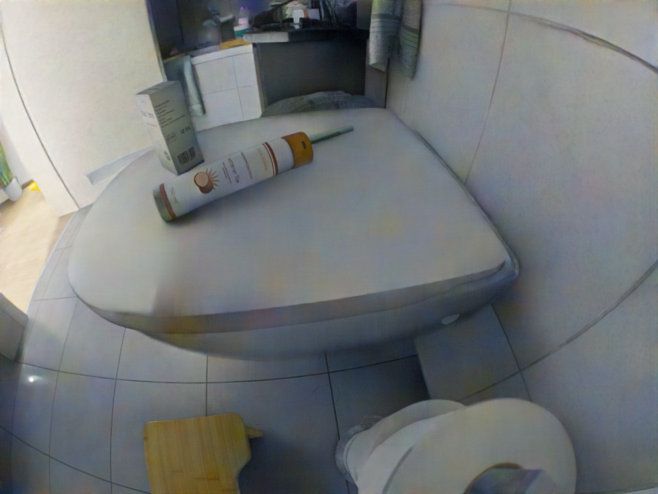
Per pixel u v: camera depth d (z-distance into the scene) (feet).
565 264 0.595
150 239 0.771
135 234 0.793
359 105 1.818
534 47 0.486
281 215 0.808
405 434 0.431
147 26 2.143
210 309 0.611
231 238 0.755
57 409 1.420
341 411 1.697
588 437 0.390
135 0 1.771
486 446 0.283
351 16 1.481
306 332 0.804
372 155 1.026
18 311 1.874
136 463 1.300
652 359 0.242
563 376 0.571
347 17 1.518
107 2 1.568
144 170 1.095
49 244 2.984
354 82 2.146
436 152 1.320
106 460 1.246
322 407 1.722
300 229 0.766
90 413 1.495
